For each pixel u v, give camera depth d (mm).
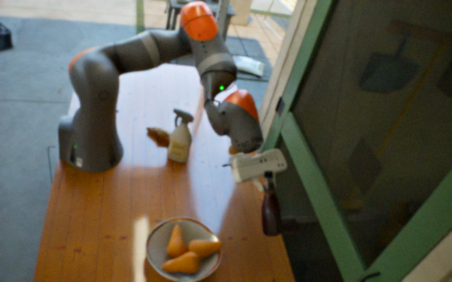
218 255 1265
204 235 1328
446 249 795
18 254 1976
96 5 4461
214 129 1260
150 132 1722
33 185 2337
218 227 1430
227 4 2601
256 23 5051
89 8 4362
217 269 1296
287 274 1341
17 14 3925
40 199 2274
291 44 1667
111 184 1466
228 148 1776
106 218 1347
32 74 3181
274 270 1342
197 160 1672
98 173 1492
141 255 1270
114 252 1255
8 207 2175
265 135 1839
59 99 3011
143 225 1362
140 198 1449
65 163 1490
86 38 3820
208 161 1682
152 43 1315
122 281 1185
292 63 1577
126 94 1912
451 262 779
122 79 2002
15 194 2254
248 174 1191
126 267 1224
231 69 1294
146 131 1738
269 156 1263
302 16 1567
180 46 1392
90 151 1446
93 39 3832
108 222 1336
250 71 3925
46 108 2897
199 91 2072
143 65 1340
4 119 2705
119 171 1525
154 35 1318
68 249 1221
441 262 806
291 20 1655
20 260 1954
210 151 1733
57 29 3843
